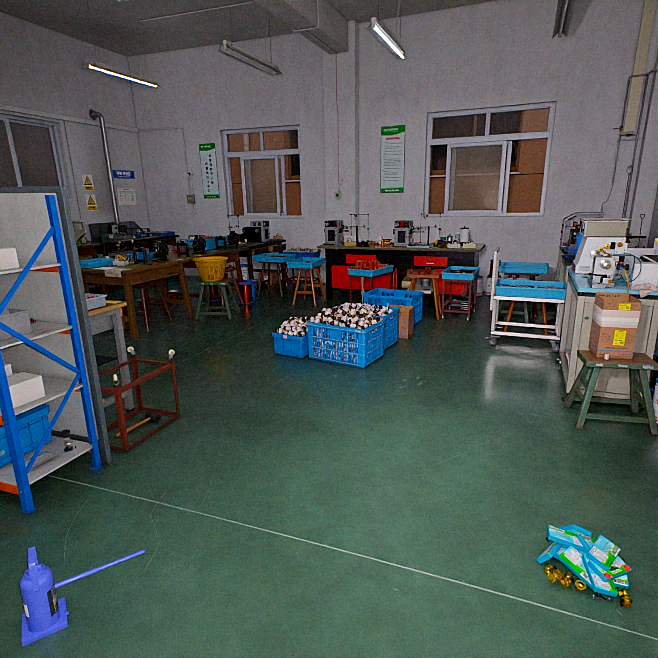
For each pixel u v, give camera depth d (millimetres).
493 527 2138
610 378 3259
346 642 1609
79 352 2480
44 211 2375
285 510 2272
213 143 8262
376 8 6420
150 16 6615
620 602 1751
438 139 7001
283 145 9588
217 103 8052
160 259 5627
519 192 8262
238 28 7082
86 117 7772
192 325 5598
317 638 1625
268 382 3834
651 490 2395
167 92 8339
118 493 2436
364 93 7151
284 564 1944
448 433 2969
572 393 3242
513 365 4117
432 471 2567
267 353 4546
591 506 2276
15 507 2355
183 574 1908
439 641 1609
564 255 5528
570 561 1854
